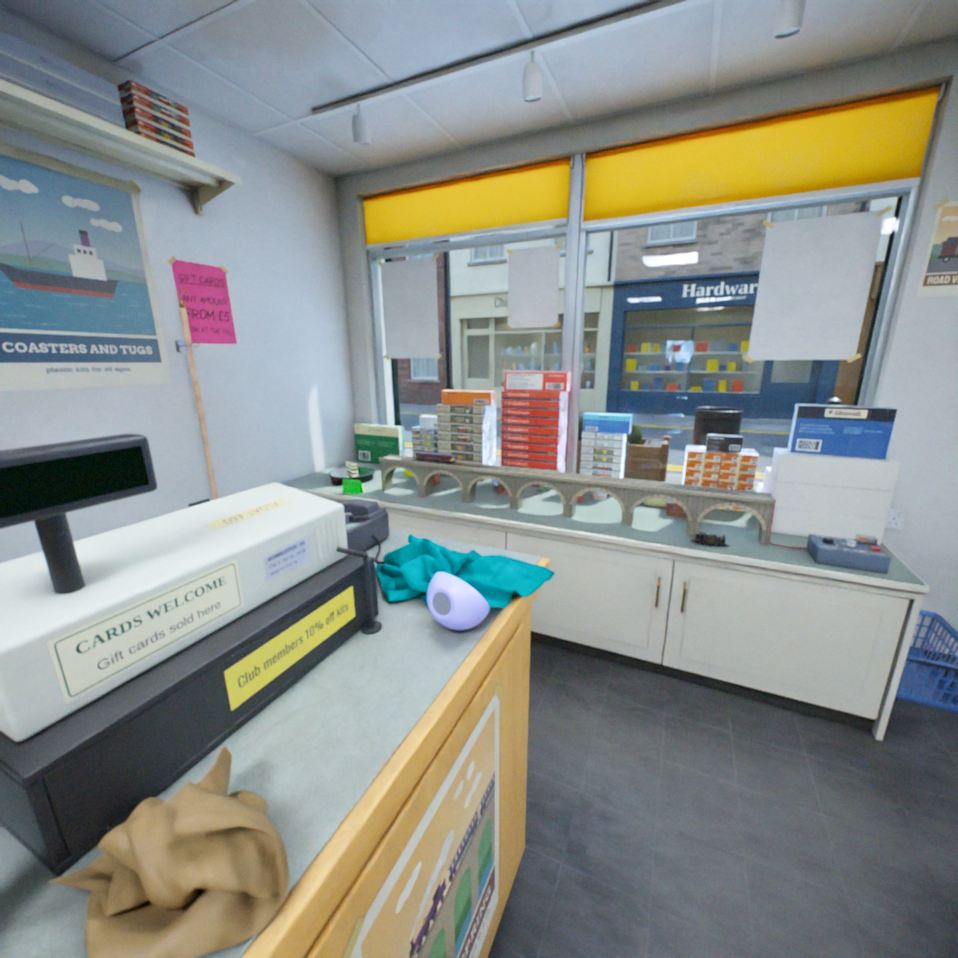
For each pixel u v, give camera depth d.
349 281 2.875
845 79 1.706
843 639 1.524
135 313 1.833
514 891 1.121
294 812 0.399
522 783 1.045
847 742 1.549
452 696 0.537
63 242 1.604
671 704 1.724
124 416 1.837
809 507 1.731
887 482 1.610
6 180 1.458
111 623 0.398
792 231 1.953
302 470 2.738
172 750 0.422
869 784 1.396
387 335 2.961
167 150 1.604
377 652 0.616
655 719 1.653
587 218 2.231
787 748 1.527
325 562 0.640
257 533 0.547
